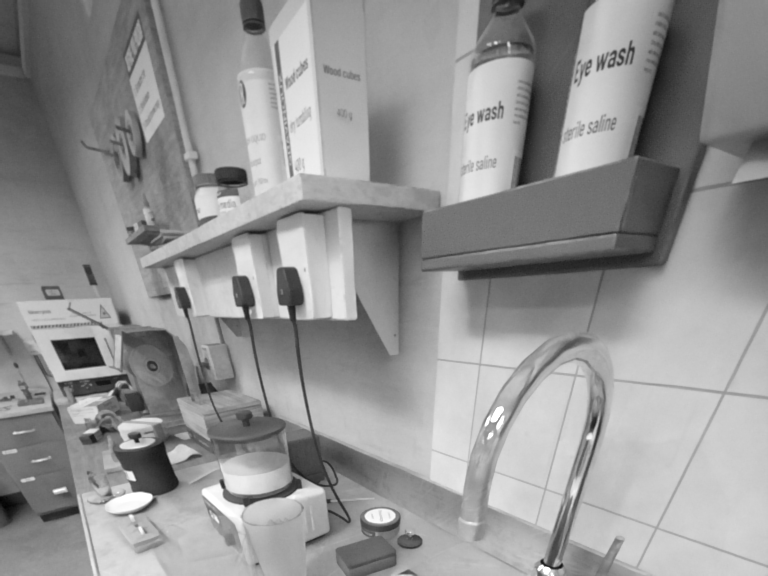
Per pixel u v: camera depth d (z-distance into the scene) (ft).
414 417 2.350
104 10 3.591
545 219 1.109
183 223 3.884
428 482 2.397
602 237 1.020
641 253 1.139
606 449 1.490
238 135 2.671
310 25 1.311
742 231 1.005
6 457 8.154
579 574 1.781
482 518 1.072
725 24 0.687
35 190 7.924
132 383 5.567
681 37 0.937
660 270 1.163
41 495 8.825
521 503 1.915
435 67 1.480
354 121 1.496
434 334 1.982
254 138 1.824
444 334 1.891
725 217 1.019
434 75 1.494
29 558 7.922
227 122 2.715
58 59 5.346
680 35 0.937
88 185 6.840
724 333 1.106
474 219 1.272
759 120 0.745
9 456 8.175
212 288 2.769
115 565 2.282
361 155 1.563
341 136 1.497
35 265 8.404
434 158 1.622
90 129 5.422
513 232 1.191
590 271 1.307
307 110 1.475
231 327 3.839
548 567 1.759
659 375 1.266
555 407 1.587
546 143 1.234
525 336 1.572
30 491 8.670
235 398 3.931
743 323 1.068
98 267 8.998
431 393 2.160
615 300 1.282
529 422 1.708
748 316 1.055
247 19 1.648
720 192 1.010
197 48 2.659
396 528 2.398
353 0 1.329
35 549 8.213
